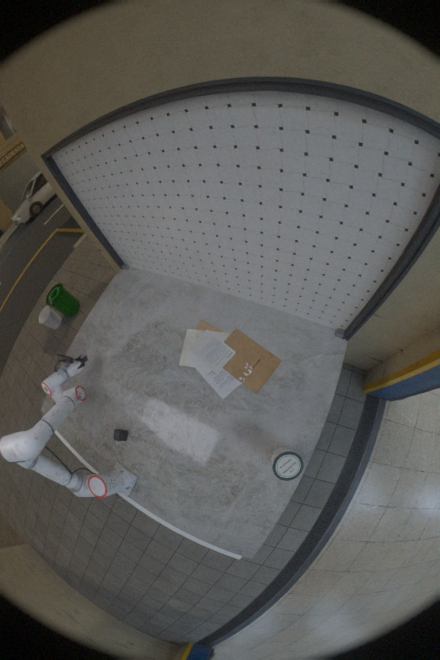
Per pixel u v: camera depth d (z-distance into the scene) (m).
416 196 0.309
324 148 0.350
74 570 0.899
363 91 0.153
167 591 0.888
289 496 0.745
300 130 0.333
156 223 0.906
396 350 1.162
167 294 1.310
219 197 0.644
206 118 0.381
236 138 0.419
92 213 1.004
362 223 0.483
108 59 0.216
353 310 0.844
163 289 1.332
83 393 0.868
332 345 1.019
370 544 0.888
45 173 0.921
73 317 2.442
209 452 0.893
